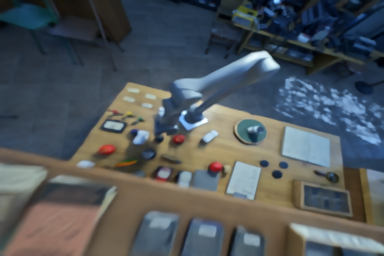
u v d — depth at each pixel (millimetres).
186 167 608
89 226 192
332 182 684
